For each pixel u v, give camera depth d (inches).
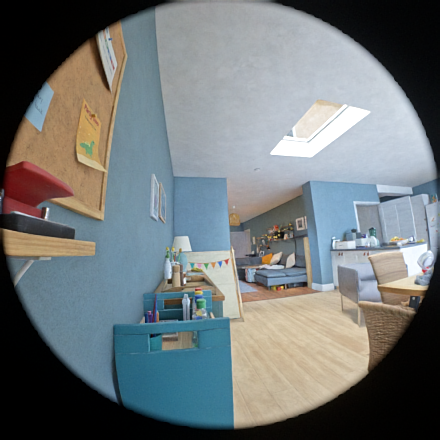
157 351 20.06
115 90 21.30
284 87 69.36
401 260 62.59
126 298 27.75
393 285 44.00
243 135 101.85
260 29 46.94
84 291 15.62
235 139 105.42
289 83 67.32
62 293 12.34
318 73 62.00
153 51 45.83
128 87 27.81
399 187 201.16
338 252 157.17
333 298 133.54
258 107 80.68
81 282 15.25
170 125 90.46
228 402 19.85
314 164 141.57
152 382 18.98
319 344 70.75
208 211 153.76
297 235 234.79
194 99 74.63
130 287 30.23
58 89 10.49
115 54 19.64
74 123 13.26
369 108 78.44
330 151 121.24
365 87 66.16
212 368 20.48
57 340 10.64
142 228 40.50
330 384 45.06
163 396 18.80
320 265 162.36
